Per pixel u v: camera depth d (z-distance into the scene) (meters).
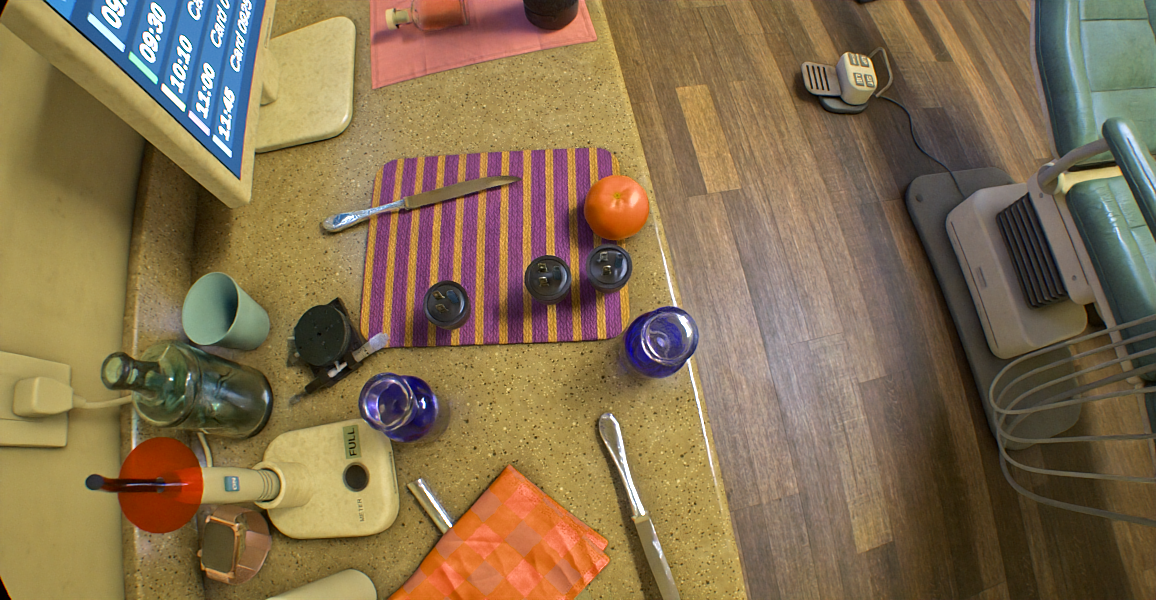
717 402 1.420
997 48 1.849
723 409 1.415
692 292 1.506
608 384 0.520
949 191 1.595
